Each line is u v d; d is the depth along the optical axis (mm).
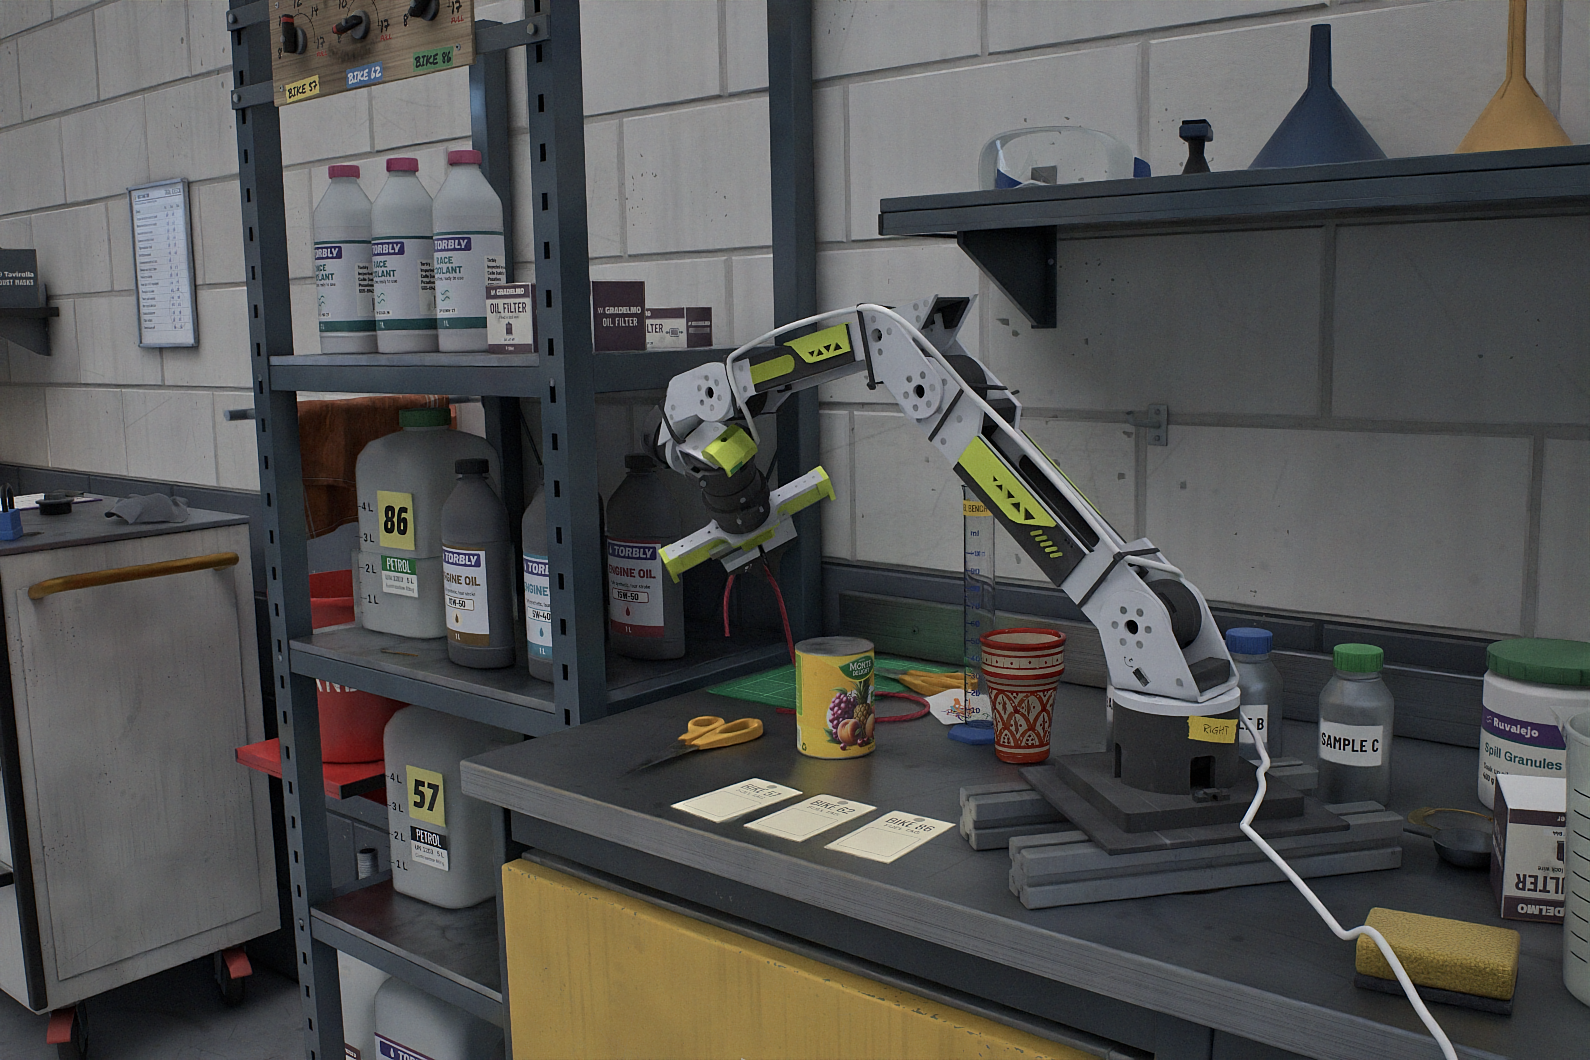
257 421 1911
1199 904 1009
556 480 1555
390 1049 2008
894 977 1128
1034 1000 1028
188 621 2588
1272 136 1314
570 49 1476
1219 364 1493
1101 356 1580
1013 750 1331
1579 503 1287
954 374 1146
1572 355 1276
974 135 1648
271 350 1881
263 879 2744
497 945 1853
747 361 1317
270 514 1918
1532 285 1291
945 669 1687
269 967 2972
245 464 2782
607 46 2010
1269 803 1040
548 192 1486
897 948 1104
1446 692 1354
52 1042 2444
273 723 2833
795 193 1764
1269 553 1482
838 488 1840
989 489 1146
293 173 2556
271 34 1763
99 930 2498
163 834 2579
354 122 2417
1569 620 1304
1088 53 1544
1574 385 1278
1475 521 1348
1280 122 1421
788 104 1752
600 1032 1323
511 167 2172
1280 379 1453
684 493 2018
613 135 2024
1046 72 1579
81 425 3234
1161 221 1398
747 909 1204
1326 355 1423
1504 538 1333
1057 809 1092
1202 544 1529
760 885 1142
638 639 1773
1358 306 1394
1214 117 1464
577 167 1495
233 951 2746
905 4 1687
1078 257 1582
